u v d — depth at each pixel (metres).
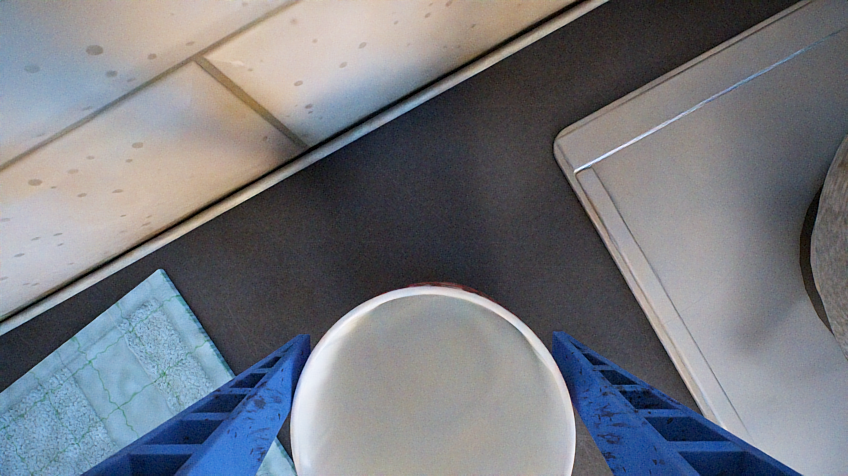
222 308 0.229
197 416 0.096
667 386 0.208
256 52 0.138
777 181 0.207
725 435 0.085
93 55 0.108
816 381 0.200
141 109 0.138
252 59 0.140
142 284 0.230
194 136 0.161
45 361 0.231
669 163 0.212
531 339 0.125
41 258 0.190
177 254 0.233
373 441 0.186
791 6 0.212
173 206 0.205
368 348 0.206
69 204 0.162
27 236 0.168
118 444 0.225
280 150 0.209
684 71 0.212
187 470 0.077
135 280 0.234
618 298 0.213
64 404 0.229
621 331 0.212
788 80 0.210
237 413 0.097
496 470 0.169
